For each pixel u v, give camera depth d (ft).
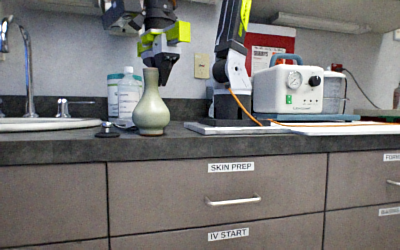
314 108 2.601
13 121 2.310
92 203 1.280
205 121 1.829
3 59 2.758
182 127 2.111
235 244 1.523
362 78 4.160
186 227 1.431
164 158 1.347
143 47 1.613
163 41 1.329
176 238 1.418
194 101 3.359
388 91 4.338
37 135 1.380
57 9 2.809
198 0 3.220
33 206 1.207
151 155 1.328
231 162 1.468
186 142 1.372
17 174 1.177
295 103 2.535
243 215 1.520
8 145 1.146
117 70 3.128
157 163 1.353
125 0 1.128
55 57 2.930
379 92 4.285
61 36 2.927
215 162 1.441
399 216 1.883
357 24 3.697
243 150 1.468
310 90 2.569
